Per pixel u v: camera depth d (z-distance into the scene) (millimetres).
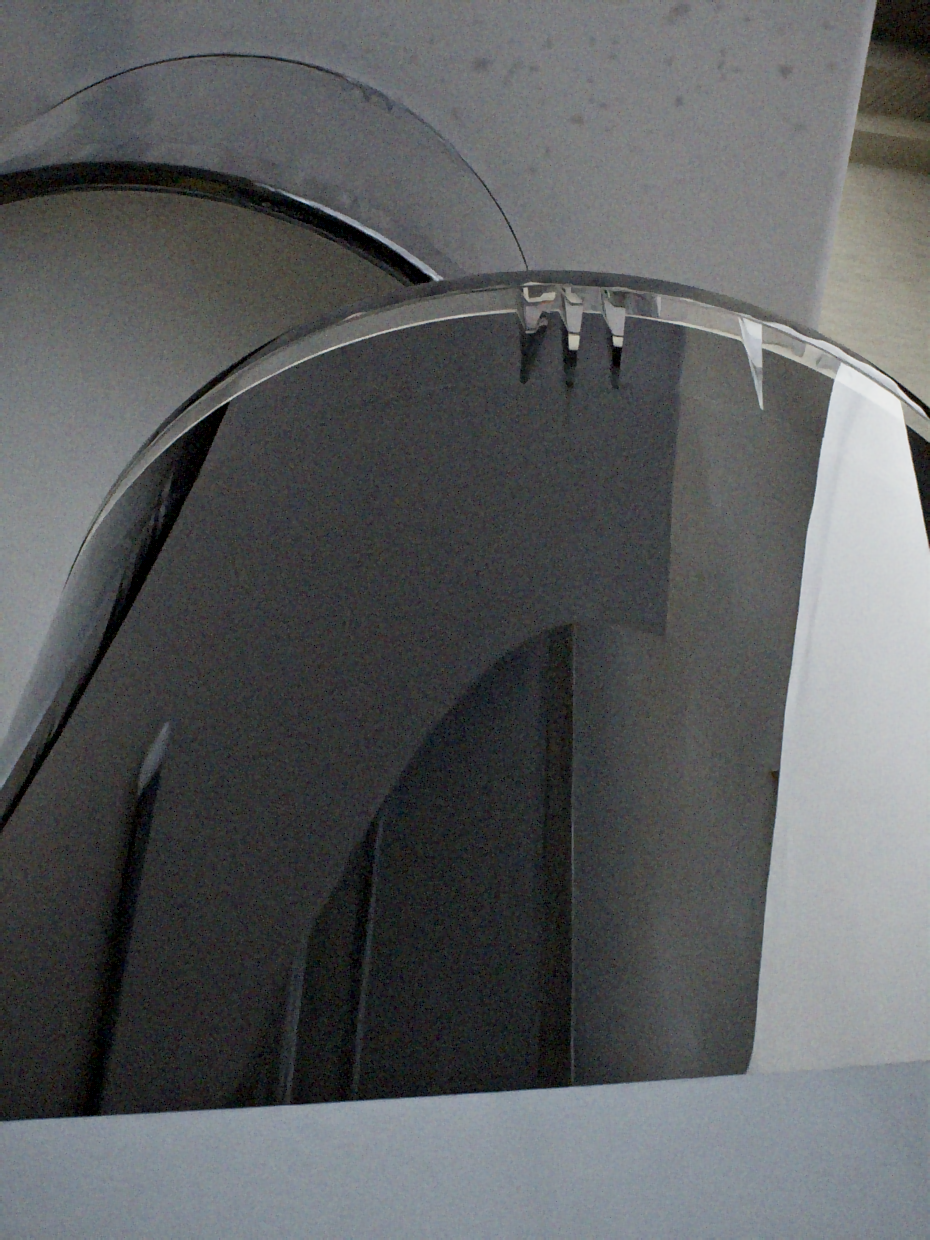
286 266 217
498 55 293
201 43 292
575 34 292
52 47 292
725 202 299
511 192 298
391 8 291
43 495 224
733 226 300
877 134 1061
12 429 221
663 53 293
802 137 296
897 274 840
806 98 295
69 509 224
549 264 301
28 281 217
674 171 298
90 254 216
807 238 300
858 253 866
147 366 220
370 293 218
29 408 221
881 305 787
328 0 291
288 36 292
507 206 299
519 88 294
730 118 295
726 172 298
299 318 218
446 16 291
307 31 292
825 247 301
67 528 225
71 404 221
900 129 1083
